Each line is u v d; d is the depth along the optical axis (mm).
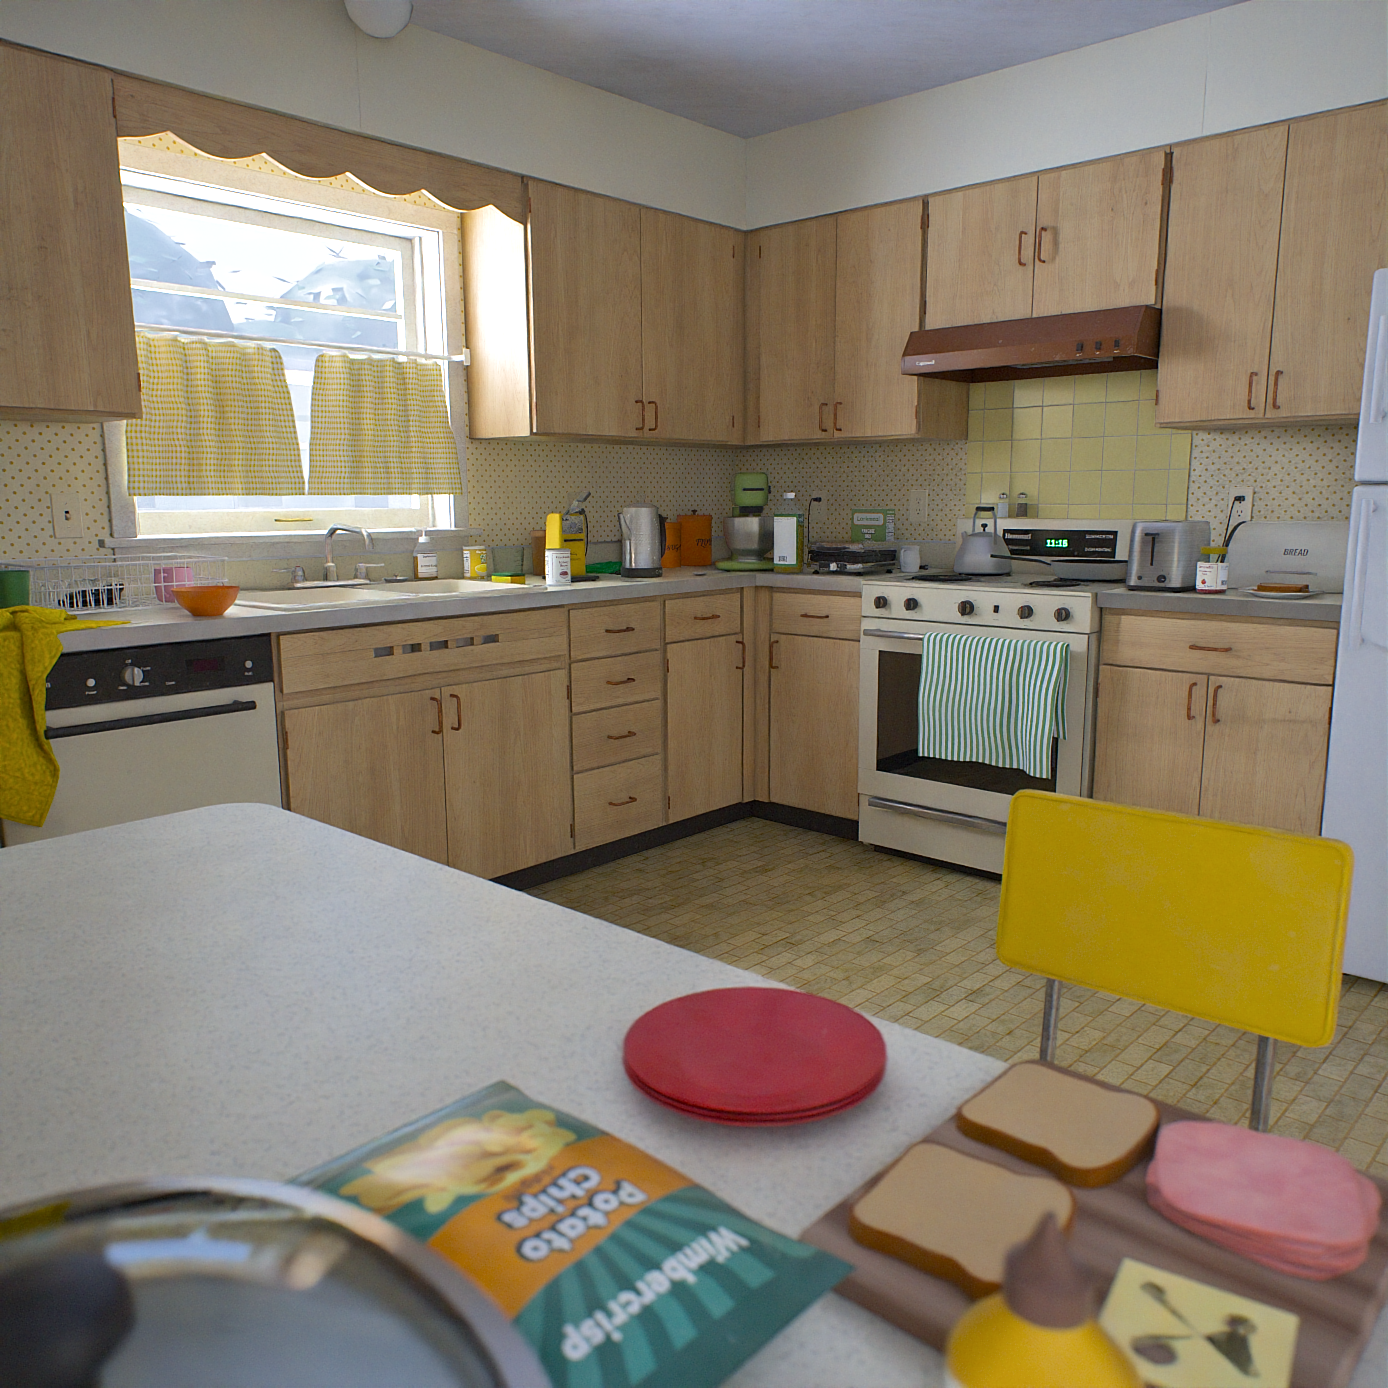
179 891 1310
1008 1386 427
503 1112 730
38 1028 976
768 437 4283
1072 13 3111
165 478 3118
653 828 3823
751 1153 784
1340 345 3007
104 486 3013
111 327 2674
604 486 4304
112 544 3000
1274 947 1235
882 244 3861
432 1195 630
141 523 3188
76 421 2878
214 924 1208
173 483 3123
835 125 3918
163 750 2586
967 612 3435
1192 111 3168
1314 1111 2261
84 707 2454
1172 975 1300
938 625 3526
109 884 1335
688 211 3999
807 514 4615
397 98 3139
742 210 4201
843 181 3925
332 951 1134
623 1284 571
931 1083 875
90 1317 295
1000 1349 433
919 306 3801
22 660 2326
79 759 2458
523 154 3463
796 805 4047
